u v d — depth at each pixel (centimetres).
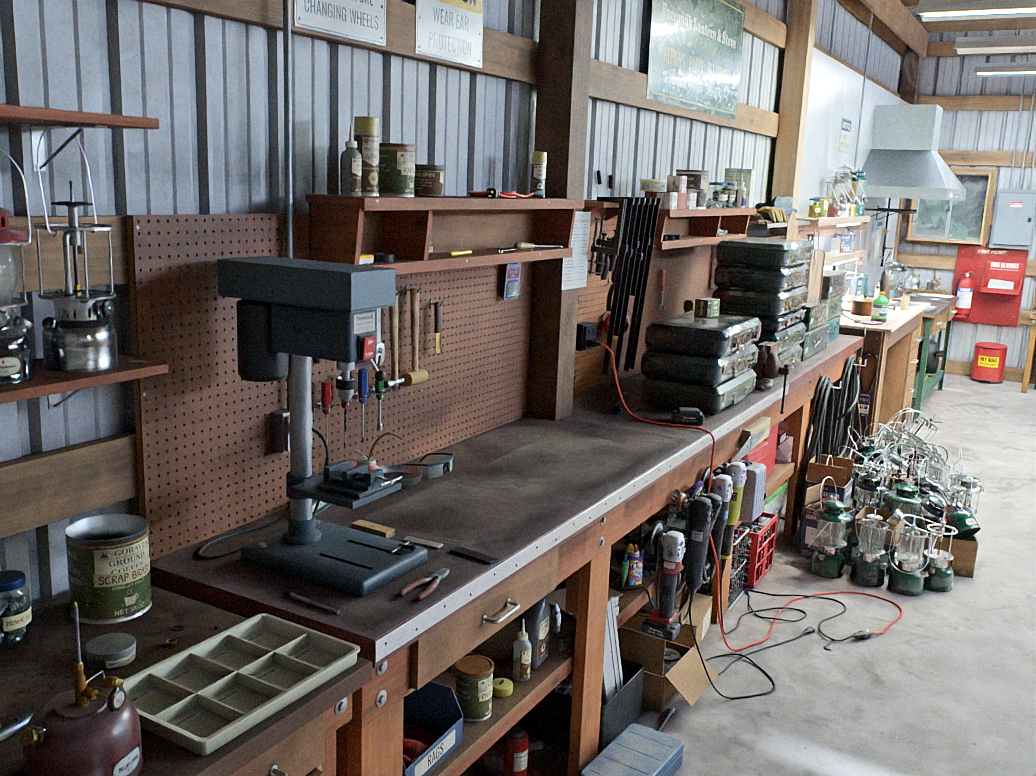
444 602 203.2
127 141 202.3
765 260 437.8
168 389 213.3
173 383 214.7
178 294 212.0
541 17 334.1
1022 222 941.3
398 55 275.1
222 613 193.9
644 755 296.9
